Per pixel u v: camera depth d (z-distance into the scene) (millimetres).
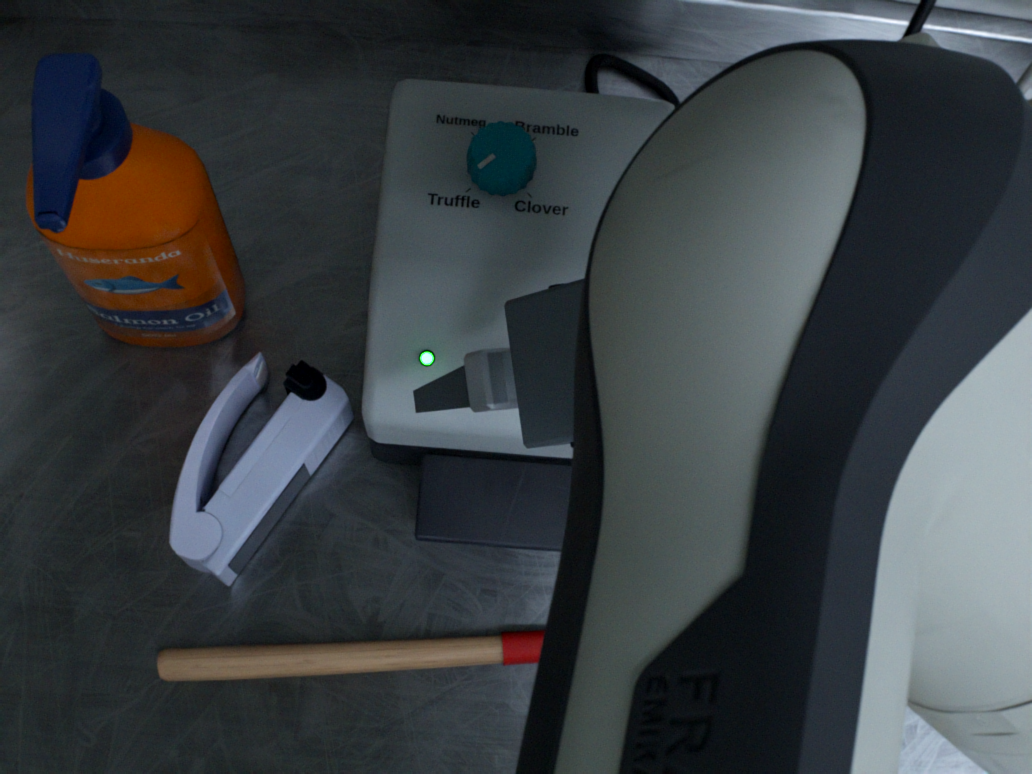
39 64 519
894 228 246
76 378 724
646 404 262
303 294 738
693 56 771
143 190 580
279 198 751
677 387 257
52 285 736
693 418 252
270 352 730
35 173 509
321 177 754
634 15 738
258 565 703
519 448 663
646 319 268
